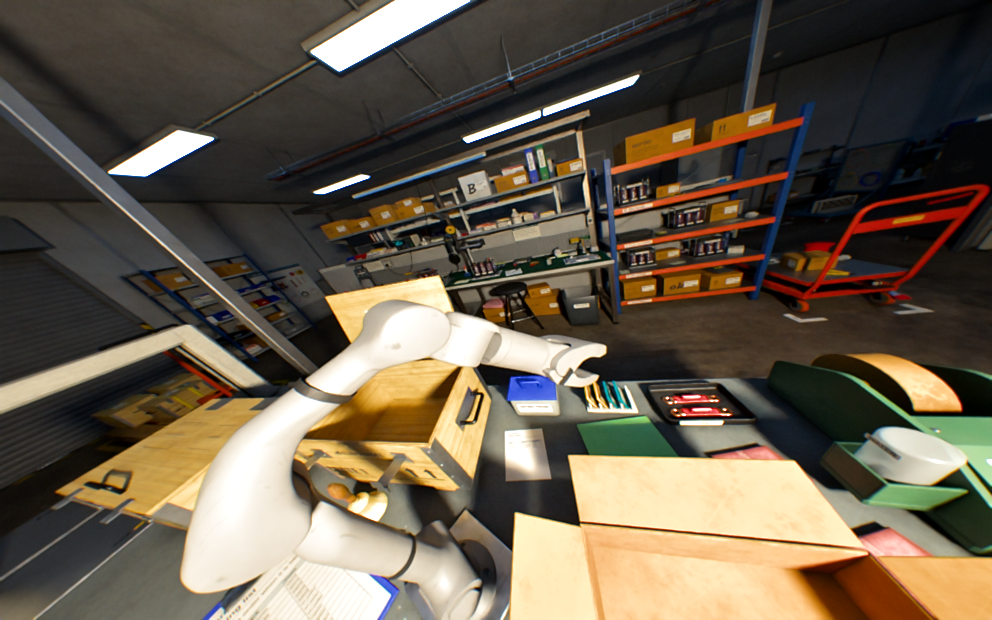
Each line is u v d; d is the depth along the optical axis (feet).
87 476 1.786
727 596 1.078
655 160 5.411
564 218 8.045
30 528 2.399
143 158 7.205
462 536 1.500
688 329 6.351
